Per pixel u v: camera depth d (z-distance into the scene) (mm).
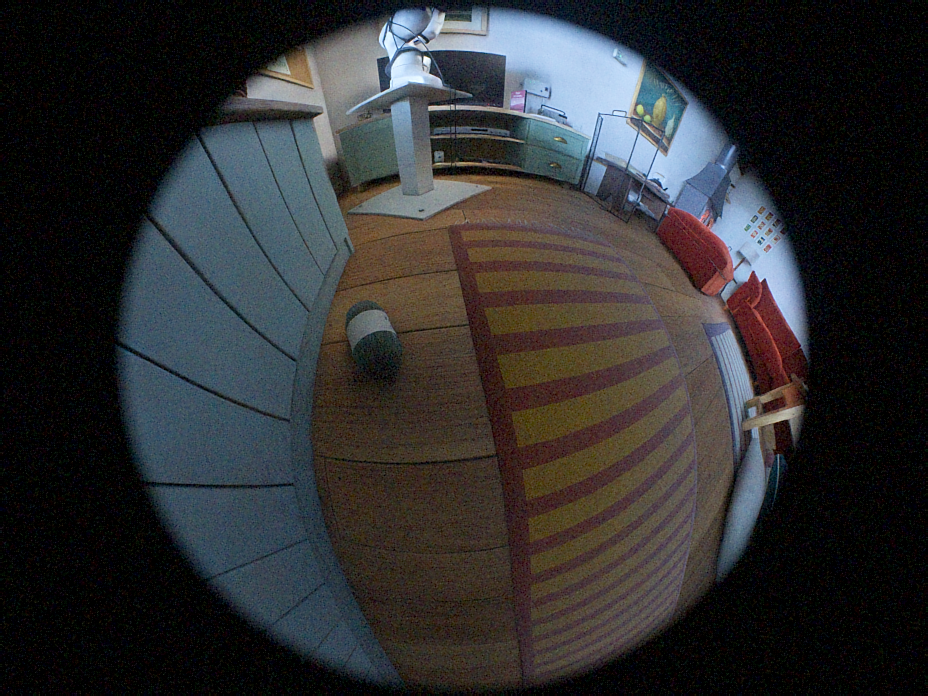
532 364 300
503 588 125
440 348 319
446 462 250
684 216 371
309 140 100
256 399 130
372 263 421
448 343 323
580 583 97
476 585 133
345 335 331
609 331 330
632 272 442
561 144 519
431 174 569
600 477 210
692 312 410
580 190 902
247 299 118
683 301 432
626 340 321
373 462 244
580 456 232
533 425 259
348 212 613
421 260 417
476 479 232
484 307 348
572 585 99
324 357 311
